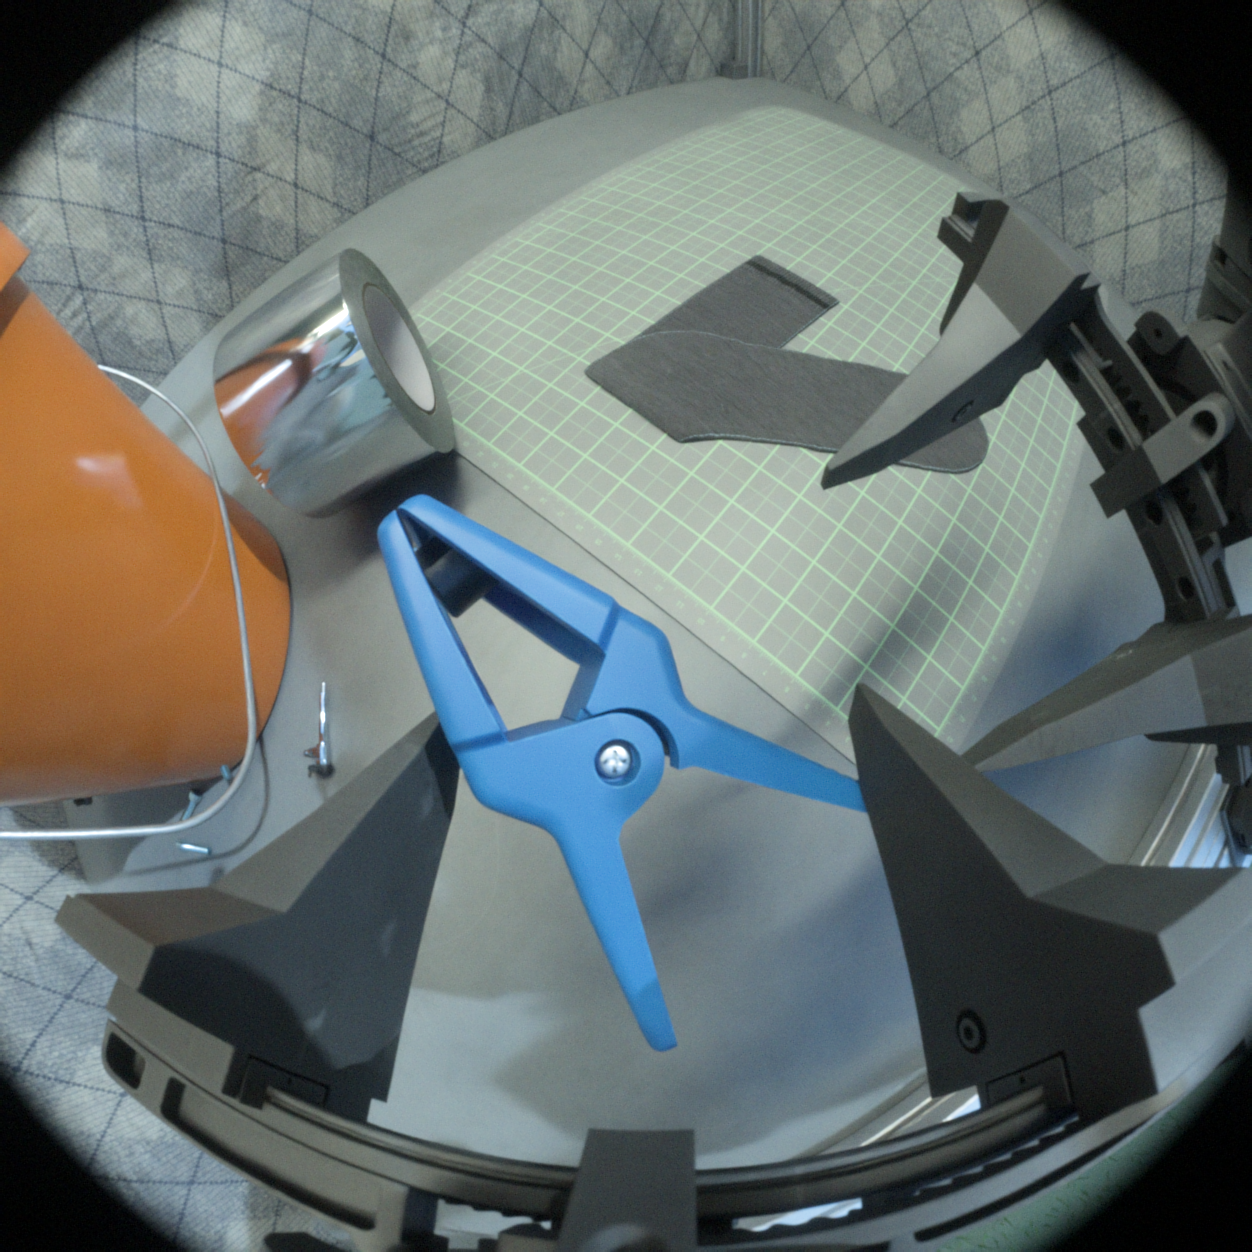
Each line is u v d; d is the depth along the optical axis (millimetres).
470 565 93
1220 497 56
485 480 274
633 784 82
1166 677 57
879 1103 168
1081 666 213
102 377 122
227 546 201
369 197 373
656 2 272
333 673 258
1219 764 59
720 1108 181
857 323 274
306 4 124
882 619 231
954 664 221
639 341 277
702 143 347
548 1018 205
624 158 351
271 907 50
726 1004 198
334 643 262
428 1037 205
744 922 208
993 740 80
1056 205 267
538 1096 192
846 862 209
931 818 65
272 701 250
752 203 313
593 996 206
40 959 140
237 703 218
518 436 275
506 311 302
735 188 321
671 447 263
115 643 130
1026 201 297
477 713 77
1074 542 229
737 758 86
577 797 80
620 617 86
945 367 79
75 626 108
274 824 241
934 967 59
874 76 300
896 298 277
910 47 226
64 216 133
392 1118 189
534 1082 195
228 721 215
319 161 297
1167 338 50
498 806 78
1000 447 245
